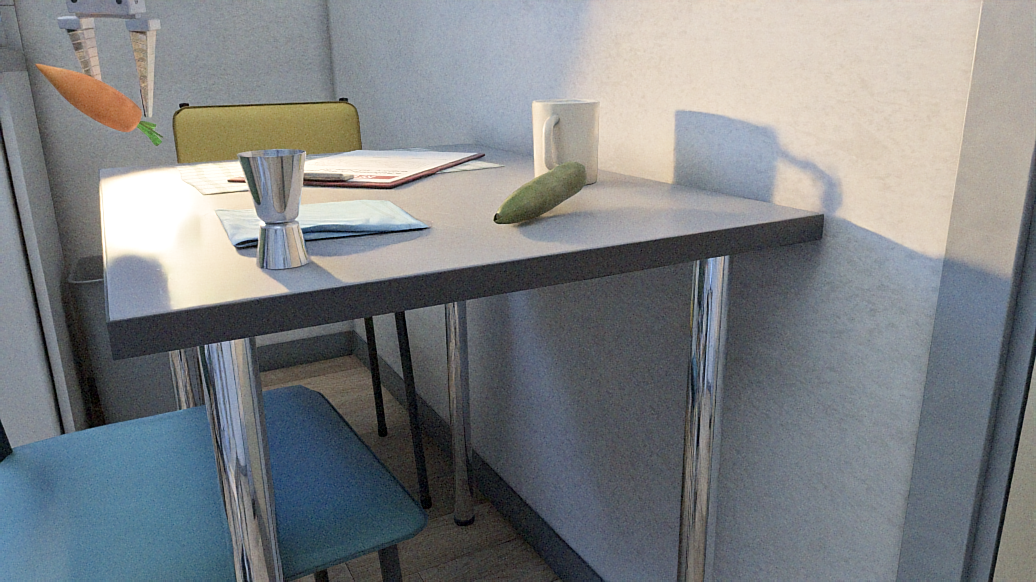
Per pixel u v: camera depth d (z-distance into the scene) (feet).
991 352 1.936
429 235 2.130
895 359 2.231
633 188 2.853
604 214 2.379
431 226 2.247
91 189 6.350
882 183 2.182
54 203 6.248
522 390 4.482
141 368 5.885
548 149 2.778
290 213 1.793
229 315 1.562
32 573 2.086
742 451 2.875
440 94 4.897
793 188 2.470
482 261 1.841
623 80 3.179
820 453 2.537
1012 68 1.790
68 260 6.397
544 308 4.090
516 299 4.372
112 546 2.172
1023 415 1.948
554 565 4.410
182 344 1.532
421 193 2.822
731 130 2.675
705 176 2.828
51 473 2.590
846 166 2.280
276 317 1.609
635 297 3.336
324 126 5.278
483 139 4.440
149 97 2.847
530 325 4.266
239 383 1.777
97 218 6.423
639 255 2.035
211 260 1.895
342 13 6.492
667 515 3.370
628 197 2.667
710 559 2.755
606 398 3.673
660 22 2.920
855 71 2.205
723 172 2.742
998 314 1.906
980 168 1.891
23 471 2.620
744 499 2.905
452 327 4.505
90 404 6.568
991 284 1.910
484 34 4.229
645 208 2.464
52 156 6.161
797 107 2.407
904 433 2.242
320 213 2.391
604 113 3.335
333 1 6.671
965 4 1.902
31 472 2.608
